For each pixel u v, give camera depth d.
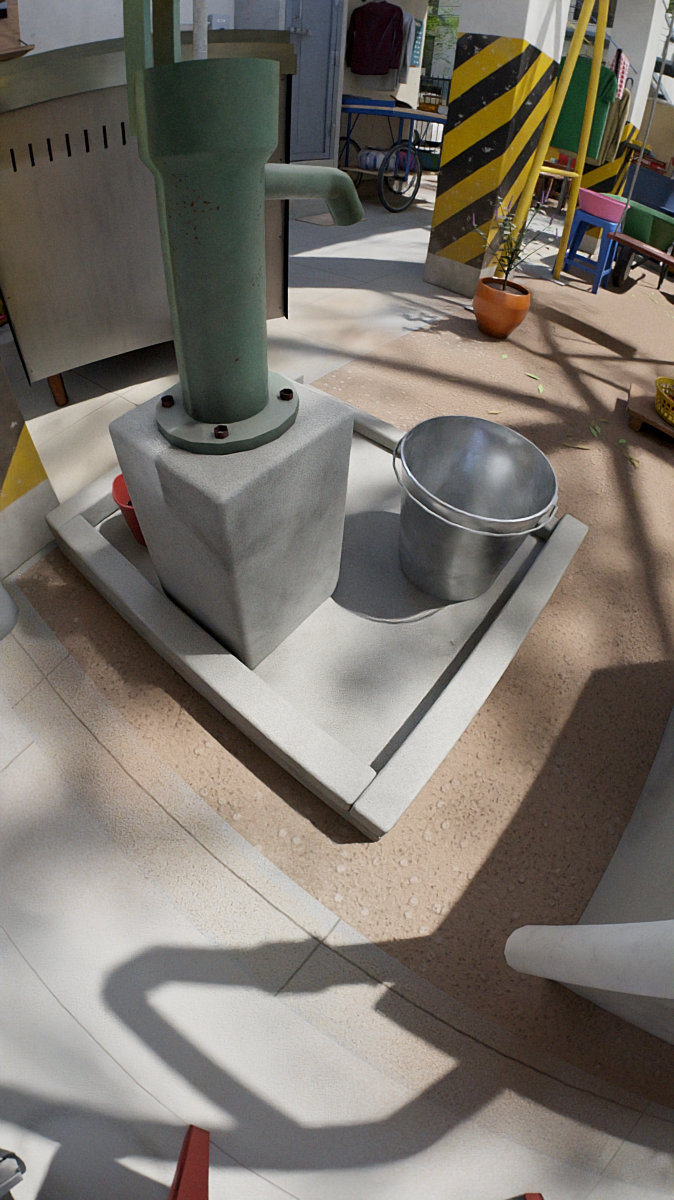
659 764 0.701
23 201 0.753
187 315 0.405
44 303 0.981
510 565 0.919
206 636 0.725
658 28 1.409
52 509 0.913
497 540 0.696
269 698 0.673
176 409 0.523
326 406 0.562
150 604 0.752
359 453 1.088
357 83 2.535
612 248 2.187
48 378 1.180
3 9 0.768
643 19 1.329
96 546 0.816
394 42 2.008
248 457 0.499
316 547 0.693
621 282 2.393
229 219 0.334
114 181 0.827
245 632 0.664
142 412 0.546
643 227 2.137
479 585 0.819
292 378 1.165
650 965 0.231
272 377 0.569
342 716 0.726
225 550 0.524
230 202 0.322
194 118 0.246
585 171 2.543
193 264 0.361
